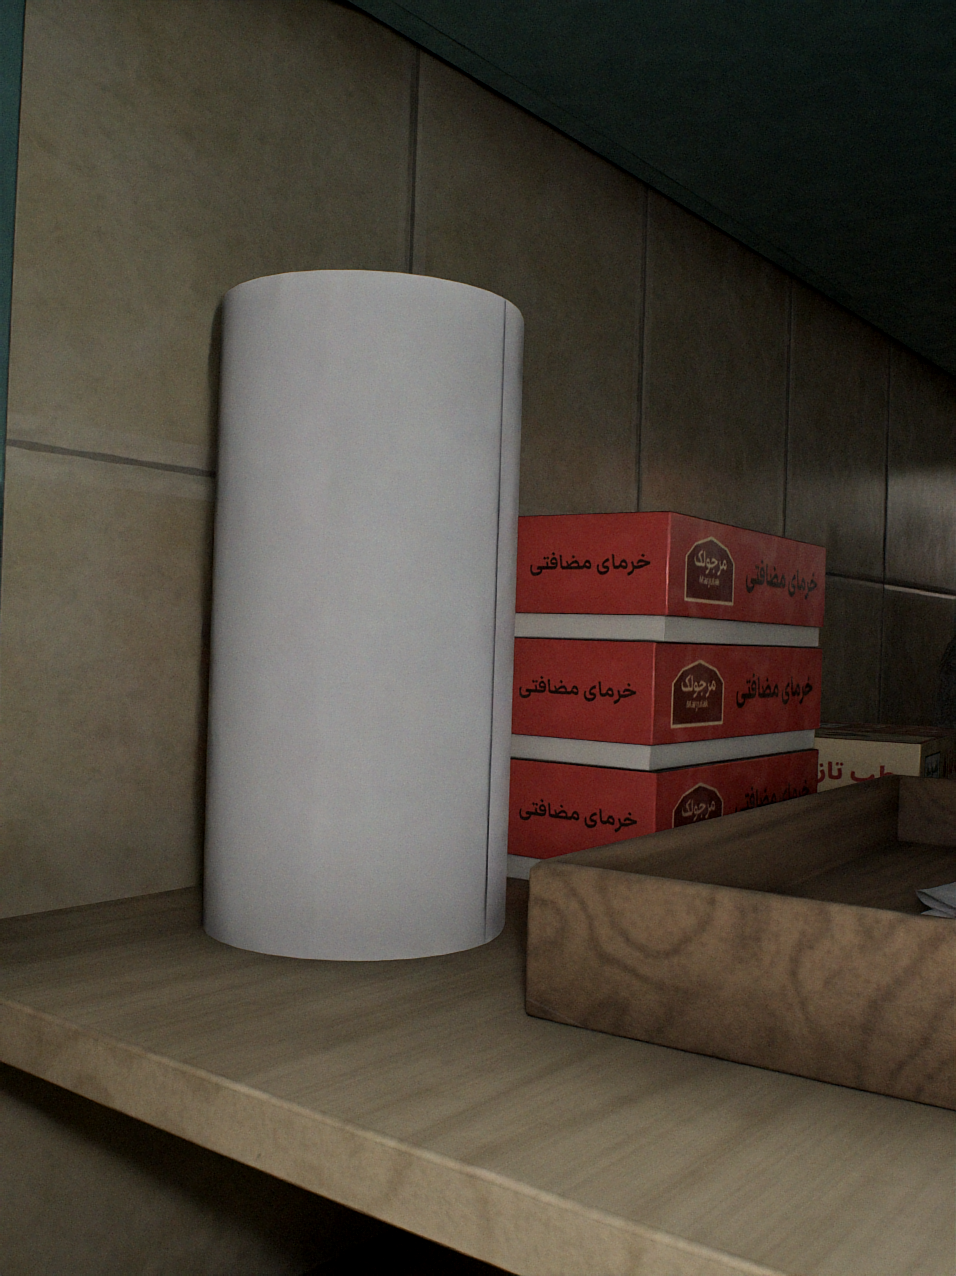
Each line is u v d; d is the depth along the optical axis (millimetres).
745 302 1004
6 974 384
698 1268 223
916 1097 298
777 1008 318
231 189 576
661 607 525
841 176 782
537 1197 246
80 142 511
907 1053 299
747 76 648
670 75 651
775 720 630
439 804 427
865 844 602
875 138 721
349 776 417
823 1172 257
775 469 1057
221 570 443
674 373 914
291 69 603
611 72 650
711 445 963
